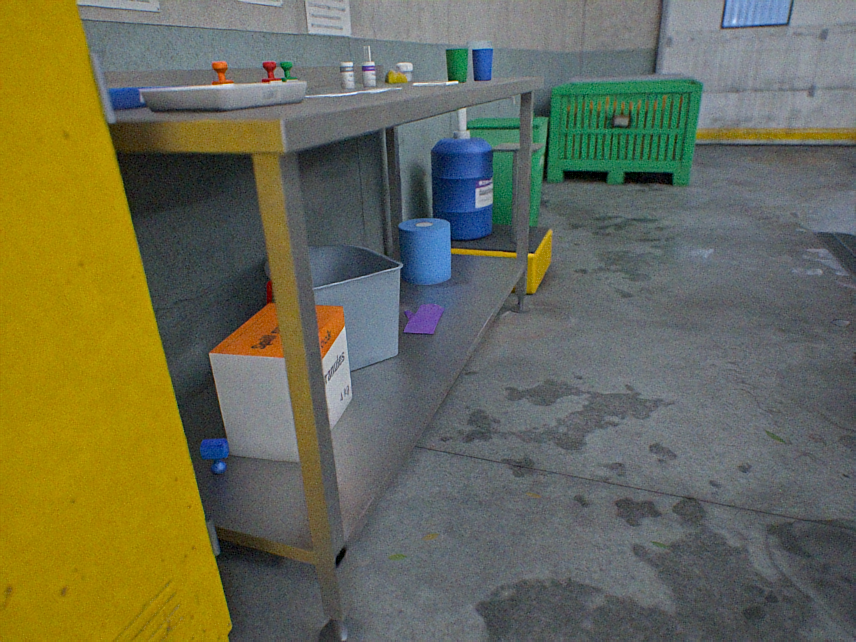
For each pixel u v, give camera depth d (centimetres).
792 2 583.0
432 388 142.1
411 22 254.0
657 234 337.6
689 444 153.5
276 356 107.8
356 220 224.9
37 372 60.5
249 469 115.6
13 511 59.7
